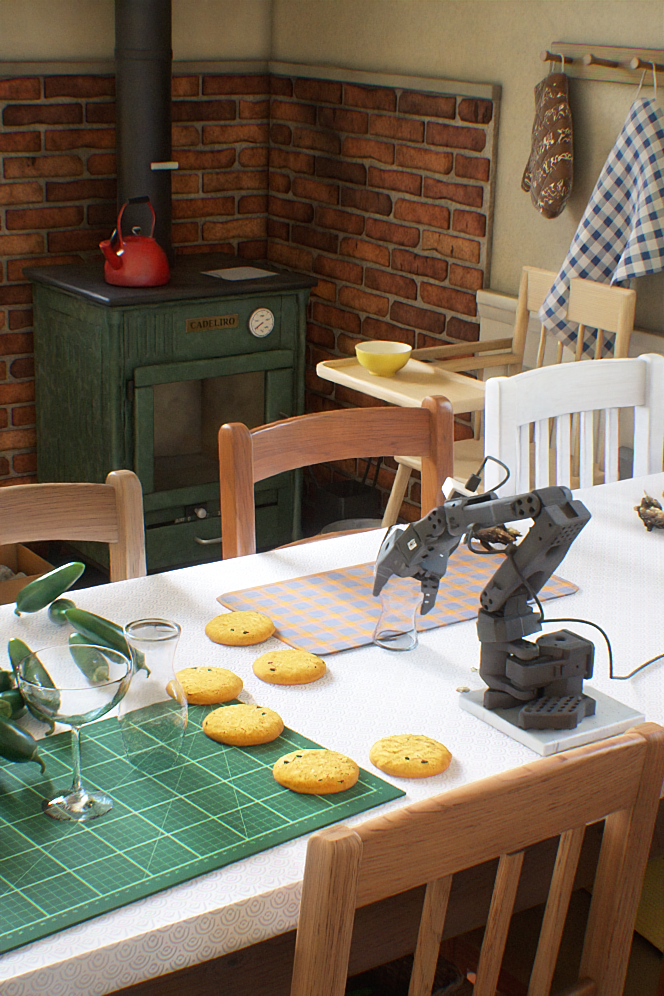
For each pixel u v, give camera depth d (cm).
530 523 231.4
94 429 383.4
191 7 418.6
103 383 376.0
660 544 224.5
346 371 320.7
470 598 202.1
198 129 427.2
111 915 133.0
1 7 390.1
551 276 335.2
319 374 319.8
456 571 211.1
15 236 405.2
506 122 364.4
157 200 395.3
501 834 135.6
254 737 162.0
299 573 209.5
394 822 129.4
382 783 155.3
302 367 400.5
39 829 145.2
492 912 140.7
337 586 204.7
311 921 130.1
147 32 382.7
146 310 372.3
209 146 430.4
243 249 444.0
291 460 224.7
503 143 366.2
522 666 165.3
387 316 408.4
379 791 153.7
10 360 413.9
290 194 435.0
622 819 150.2
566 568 214.3
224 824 147.0
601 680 180.3
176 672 179.1
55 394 397.2
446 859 133.2
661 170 319.4
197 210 432.5
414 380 315.2
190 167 427.9
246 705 168.2
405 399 298.4
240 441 215.0
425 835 130.9
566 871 144.5
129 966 130.2
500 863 138.7
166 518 390.3
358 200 409.9
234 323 386.5
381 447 232.5
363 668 181.6
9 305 409.8
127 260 374.6
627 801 147.2
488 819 133.8
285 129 431.1
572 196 350.9
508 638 165.5
